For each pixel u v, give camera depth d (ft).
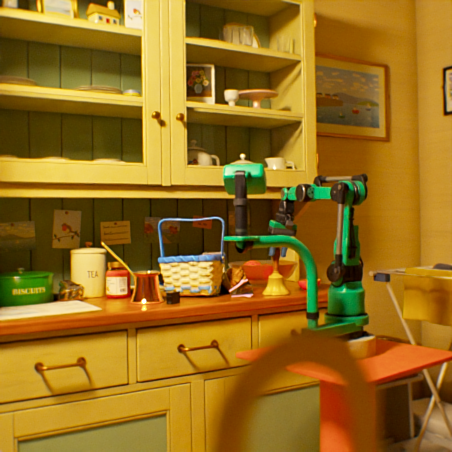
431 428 7.469
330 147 7.922
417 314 5.982
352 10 8.146
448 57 8.292
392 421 7.661
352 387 0.749
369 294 8.261
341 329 4.526
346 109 8.057
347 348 0.745
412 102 8.730
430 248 8.633
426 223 8.693
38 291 5.203
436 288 5.756
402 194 8.606
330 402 4.661
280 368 0.693
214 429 0.647
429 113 8.611
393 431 7.646
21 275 5.187
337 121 7.974
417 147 8.775
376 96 8.344
